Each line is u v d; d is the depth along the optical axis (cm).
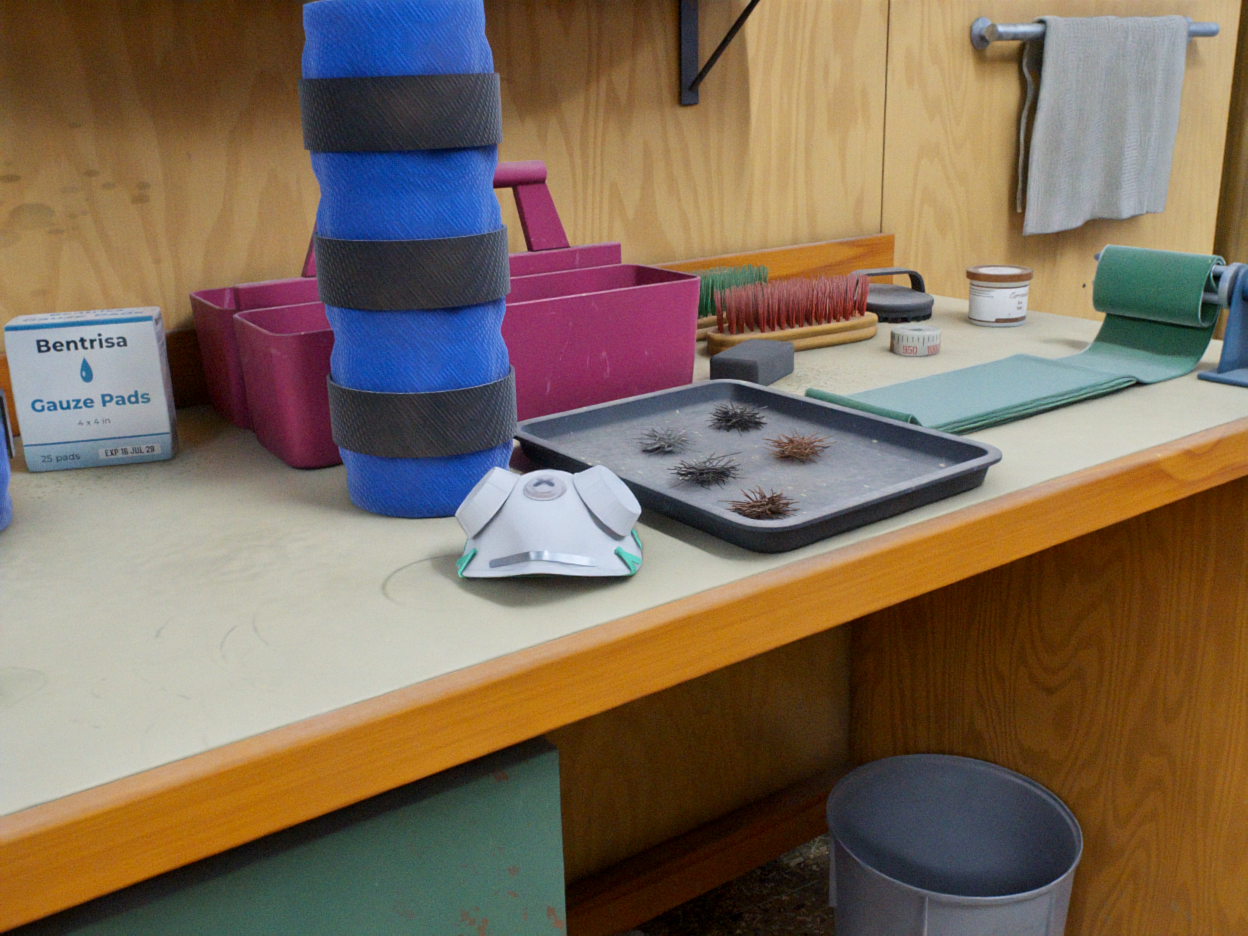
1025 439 92.2
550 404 99.5
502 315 79.8
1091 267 182.6
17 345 88.8
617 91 129.0
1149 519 128.2
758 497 80.4
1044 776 146.3
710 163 138.0
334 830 59.0
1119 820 138.5
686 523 76.3
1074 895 145.9
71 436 91.3
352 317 76.4
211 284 109.5
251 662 60.5
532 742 66.2
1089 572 135.6
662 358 104.4
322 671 59.3
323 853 58.7
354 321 76.4
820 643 167.0
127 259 105.0
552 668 60.3
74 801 49.1
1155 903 136.5
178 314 108.4
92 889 49.4
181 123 105.0
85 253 103.0
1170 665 129.3
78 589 70.1
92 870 49.2
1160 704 131.2
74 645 63.0
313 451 89.5
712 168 138.3
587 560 66.6
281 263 112.7
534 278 108.7
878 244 153.5
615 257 113.2
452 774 63.4
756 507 76.1
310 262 97.8
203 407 109.1
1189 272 109.1
